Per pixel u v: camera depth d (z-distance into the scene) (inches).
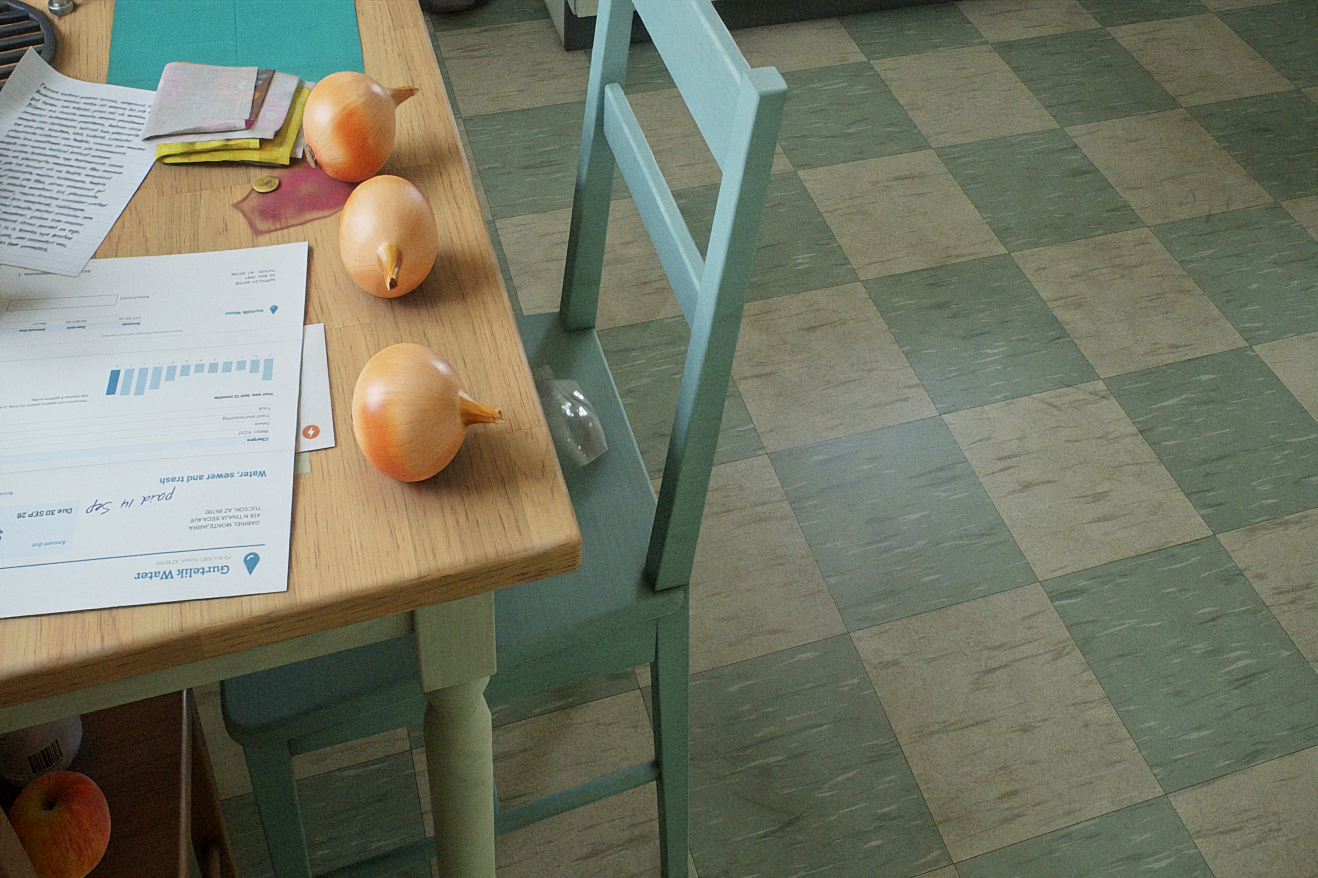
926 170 95.33
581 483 46.96
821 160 95.53
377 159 36.57
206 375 31.67
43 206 36.07
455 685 33.73
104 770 38.19
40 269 34.14
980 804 59.92
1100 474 74.88
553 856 57.10
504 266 85.15
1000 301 85.29
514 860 56.87
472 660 33.03
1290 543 72.00
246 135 37.52
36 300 33.34
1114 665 65.69
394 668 41.13
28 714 29.86
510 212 89.22
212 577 27.54
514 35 105.71
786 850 57.85
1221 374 81.43
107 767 38.26
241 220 36.13
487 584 28.75
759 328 82.19
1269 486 74.92
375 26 43.77
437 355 29.01
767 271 86.20
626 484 47.04
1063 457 75.68
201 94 38.99
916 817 59.30
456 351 32.89
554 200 90.43
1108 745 62.44
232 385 31.46
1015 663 65.46
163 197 36.67
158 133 37.44
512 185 91.40
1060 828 59.29
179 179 37.30
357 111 35.77
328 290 34.27
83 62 41.30
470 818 37.16
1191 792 60.91
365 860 47.41
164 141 37.56
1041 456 75.64
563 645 42.88
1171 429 77.77
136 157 37.85
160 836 36.87
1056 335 83.21
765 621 66.46
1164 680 65.21
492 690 43.62
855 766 60.95
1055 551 70.70
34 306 33.18
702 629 65.91
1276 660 66.45
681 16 38.60
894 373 79.93
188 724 39.64
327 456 30.19
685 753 49.88
